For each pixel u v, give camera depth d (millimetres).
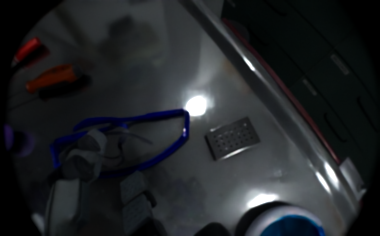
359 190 176
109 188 165
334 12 580
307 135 176
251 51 243
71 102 191
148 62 209
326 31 662
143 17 233
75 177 59
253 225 142
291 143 183
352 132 785
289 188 168
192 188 167
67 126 183
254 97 198
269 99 193
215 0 1115
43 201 156
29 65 207
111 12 236
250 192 167
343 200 157
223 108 193
